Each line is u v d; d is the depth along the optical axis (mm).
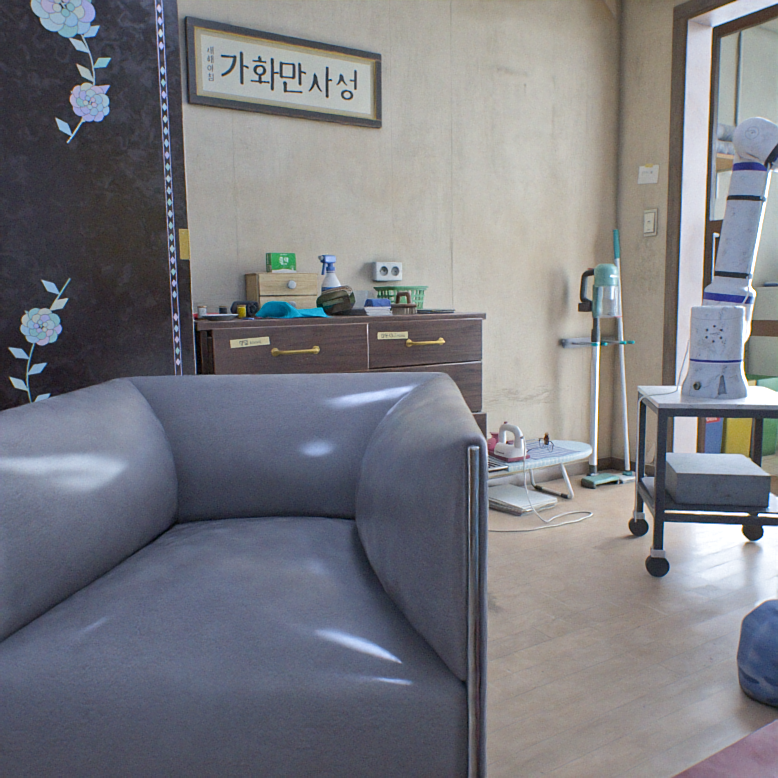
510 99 3048
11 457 934
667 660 1712
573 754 1368
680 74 3088
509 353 3183
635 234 3365
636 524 2580
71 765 845
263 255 2546
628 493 3144
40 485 960
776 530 2626
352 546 1158
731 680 1619
